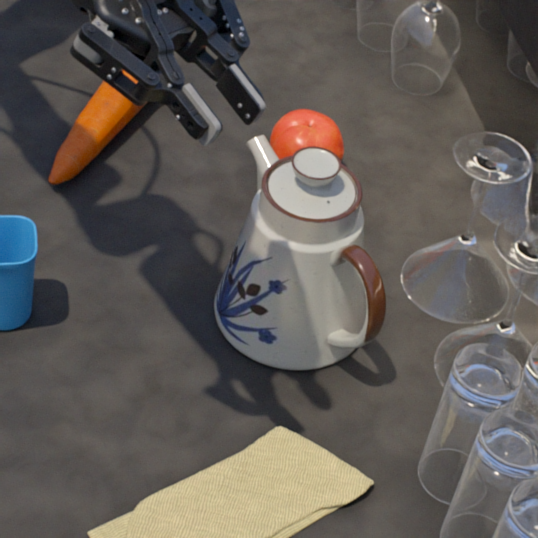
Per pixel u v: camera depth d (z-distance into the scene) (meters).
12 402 1.172
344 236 1.174
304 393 1.222
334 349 1.236
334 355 1.241
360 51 1.634
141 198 1.387
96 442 1.152
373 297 1.135
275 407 1.205
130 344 1.238
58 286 1.280
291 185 1.166
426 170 1.482
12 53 1.538
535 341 1.310
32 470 1.123
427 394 1.241
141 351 1.233
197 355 1.239
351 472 1.146
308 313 1.198
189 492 1.119
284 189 1.165
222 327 1.254
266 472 1.144
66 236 1.331
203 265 1.327
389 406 1.224
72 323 1.248
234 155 1.458
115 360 1.222
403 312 1.315
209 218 1.378
